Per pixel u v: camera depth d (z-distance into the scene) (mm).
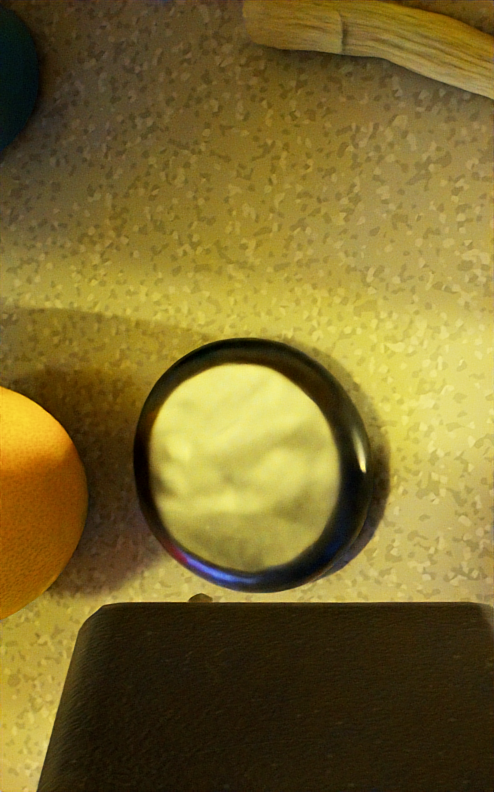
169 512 275
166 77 271
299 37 253
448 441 273
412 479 275
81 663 74
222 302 277
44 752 304
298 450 267
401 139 264
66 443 261
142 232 278
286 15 250
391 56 252
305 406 265
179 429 271
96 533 292
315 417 265
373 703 72
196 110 271
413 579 279
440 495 275
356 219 269
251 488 270
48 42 275
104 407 286
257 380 266
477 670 77
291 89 267
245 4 253
